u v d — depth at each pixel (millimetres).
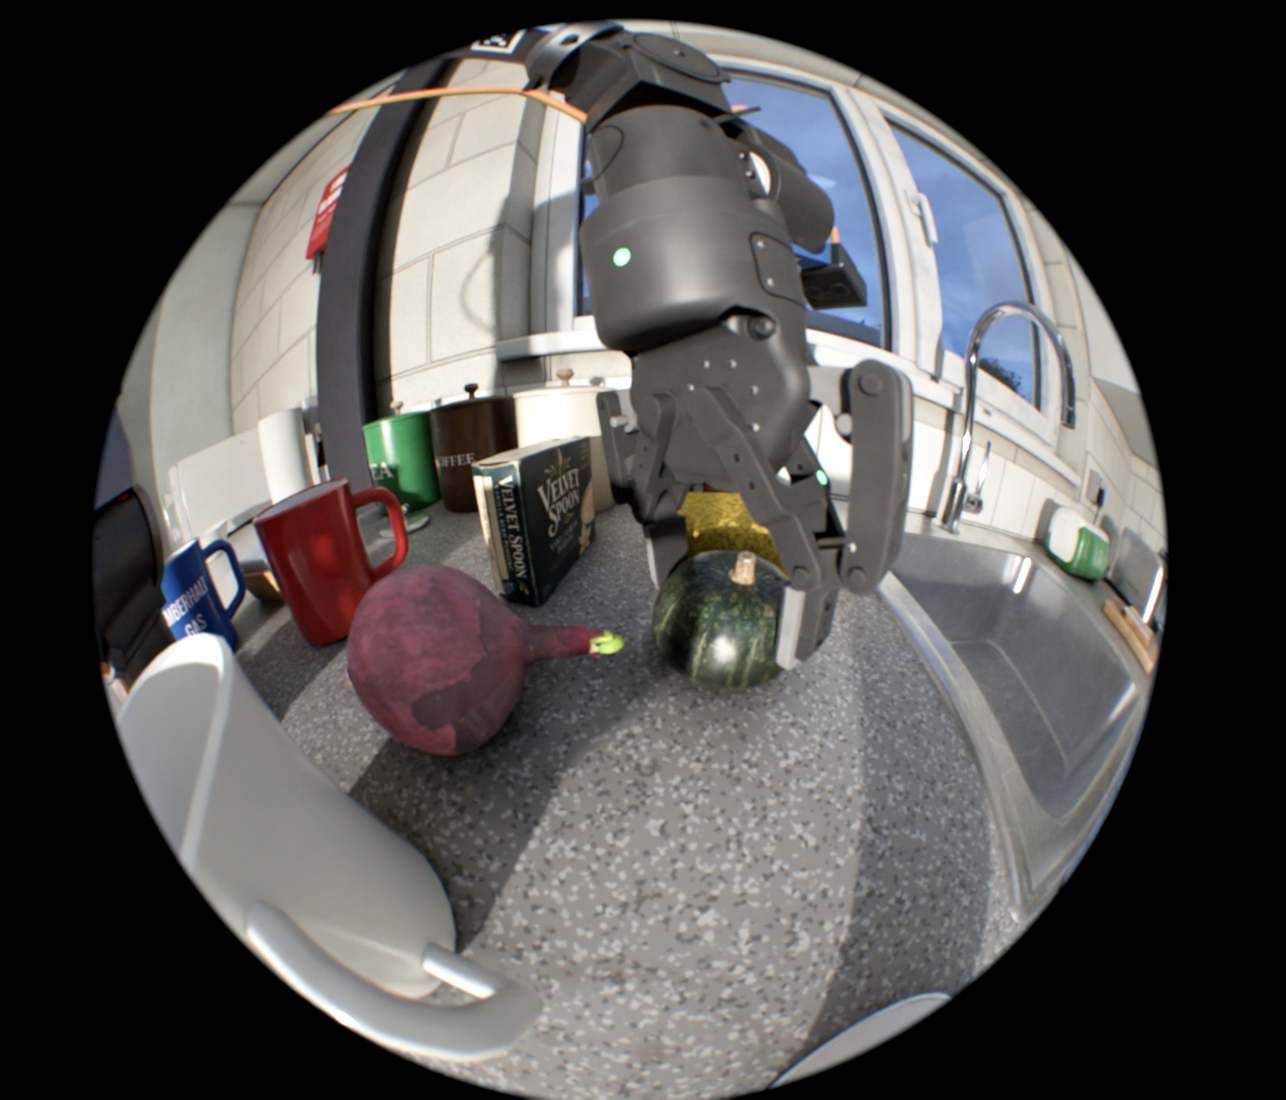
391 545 285
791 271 60
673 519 164
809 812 83
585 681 148
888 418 51
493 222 288
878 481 59
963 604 329
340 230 188
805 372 68
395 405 338
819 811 82
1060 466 218
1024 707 190
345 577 153
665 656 137
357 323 298
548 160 266
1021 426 310
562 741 118
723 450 92
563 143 238
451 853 69
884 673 137
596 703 136
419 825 76
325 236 215
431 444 376
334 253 215
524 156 228
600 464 323
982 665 293
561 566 222
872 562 67
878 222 242
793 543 88
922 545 314
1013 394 276
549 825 86
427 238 294
